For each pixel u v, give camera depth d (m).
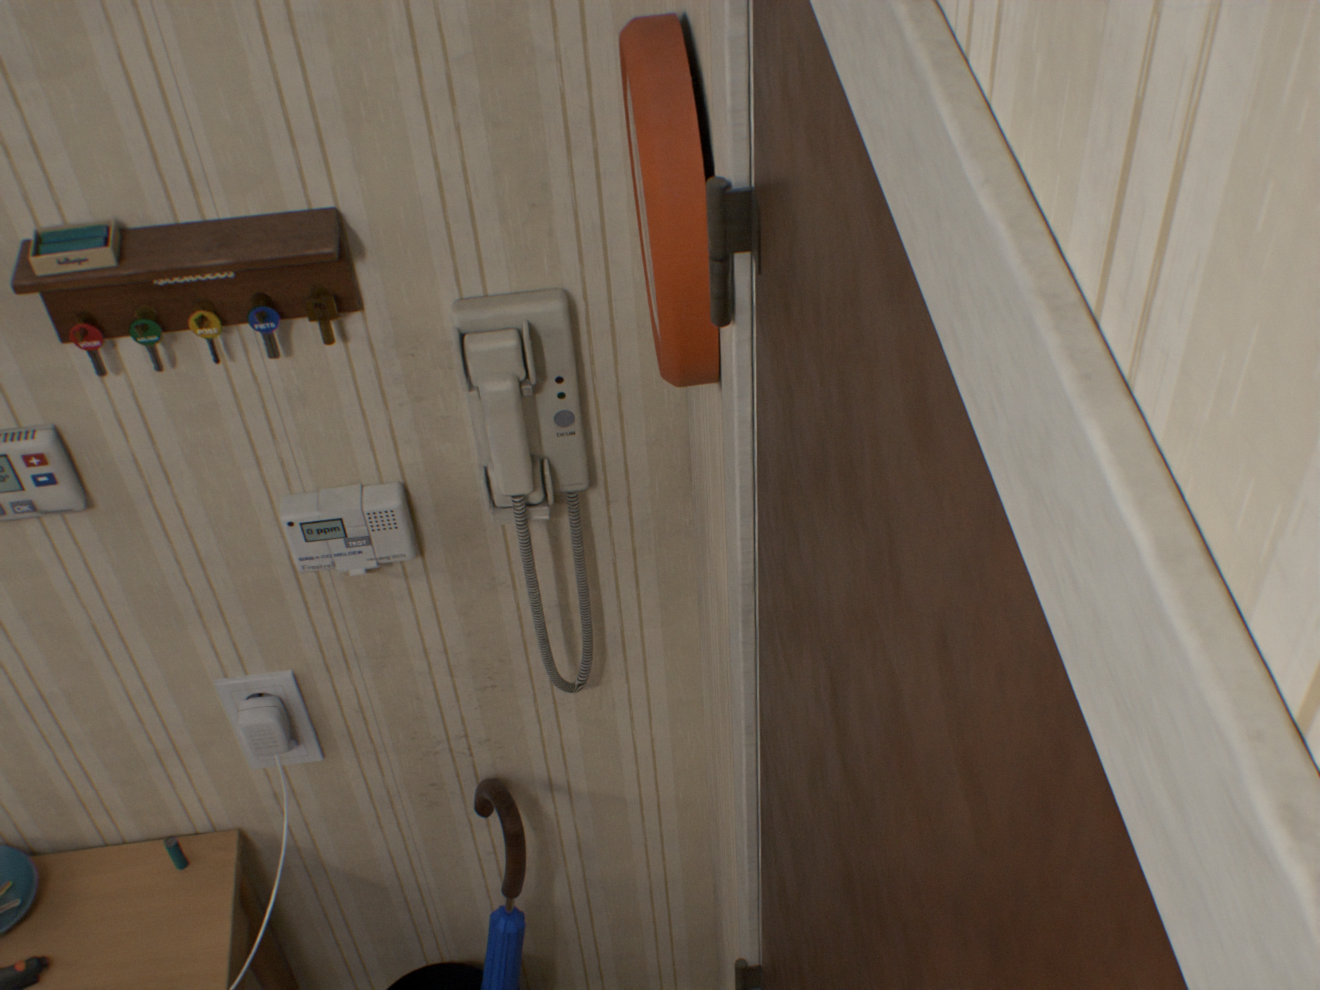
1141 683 0.279
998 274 0.337
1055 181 0.328
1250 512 0.252
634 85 0.974
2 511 1.405
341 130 1.205
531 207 1.279
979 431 0.369
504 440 1.371
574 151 1.246
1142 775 0.285
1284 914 0.230
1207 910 0.261
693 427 1.421
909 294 0.479
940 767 0.522
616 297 1.358
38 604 1.538
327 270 1.281
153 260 1.210
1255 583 0.254
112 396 1.363
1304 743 0.243
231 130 1.192
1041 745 0.395
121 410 1.375
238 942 1.846
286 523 1.457
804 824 0.940
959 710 0.483
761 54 0.721
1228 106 0.242
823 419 0.675
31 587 1.519
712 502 1.315
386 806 1.866
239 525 1.496
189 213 1.240
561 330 1.342
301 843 1.898
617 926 2.145
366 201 1.254
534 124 1.223
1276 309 0.234
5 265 1.252
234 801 1.818
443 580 1.591
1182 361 0.272
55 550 1.488
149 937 1.743
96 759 1.727
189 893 1.780
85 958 1.728
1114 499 0.282
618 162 1.259
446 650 1.671
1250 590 0.256
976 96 0.369
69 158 1.191
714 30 0.788
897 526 0.543
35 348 1.315
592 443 1.480
